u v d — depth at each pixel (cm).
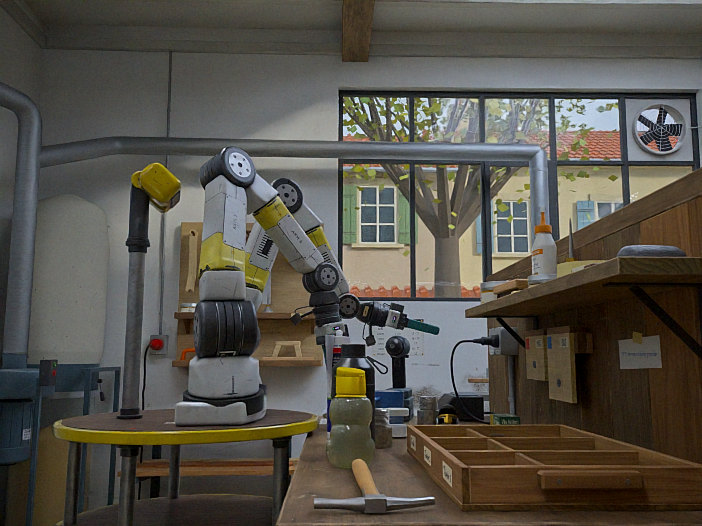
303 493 88.4
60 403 373.8
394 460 116.0
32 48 388.2
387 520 74.1
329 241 390.8
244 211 154.0
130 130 395.7
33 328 330.6
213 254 144.8
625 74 410.3
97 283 347.9
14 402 293.8
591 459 96.0
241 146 372.6
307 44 402.2
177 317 365.4
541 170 379.7
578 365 138.7
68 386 332.5
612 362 121.9
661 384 103.9
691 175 95.6
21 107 308.8
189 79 401.0
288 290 382.2
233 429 129.9
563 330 135.6
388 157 379.5
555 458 95.7
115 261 385.2
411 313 386.7
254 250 175.9
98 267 349.0
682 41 414.2
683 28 408.7
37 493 323.3
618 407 119.4
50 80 398.1
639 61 411.7
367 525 72.7
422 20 396.3
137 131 395.8
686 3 361.4
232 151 156.9
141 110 397.5
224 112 399.1
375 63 406.2
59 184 390.1
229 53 403.7
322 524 72.7
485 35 410.8
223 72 402.3
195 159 394.7
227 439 128.7
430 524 73.0
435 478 96.0
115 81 399.4
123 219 388.6
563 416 147.7
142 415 153.8
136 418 151.4
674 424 100.1
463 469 79.3
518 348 184.0
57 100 396.7
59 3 380.1
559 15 391.5
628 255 88.1
